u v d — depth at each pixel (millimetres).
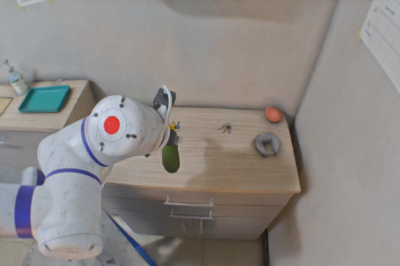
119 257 703
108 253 709
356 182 534
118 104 352
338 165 633
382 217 417
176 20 706
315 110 811
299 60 799
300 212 893
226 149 870
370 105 489
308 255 764
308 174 849
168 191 831
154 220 1122
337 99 651
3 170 449
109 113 353
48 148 377
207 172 810
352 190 548
